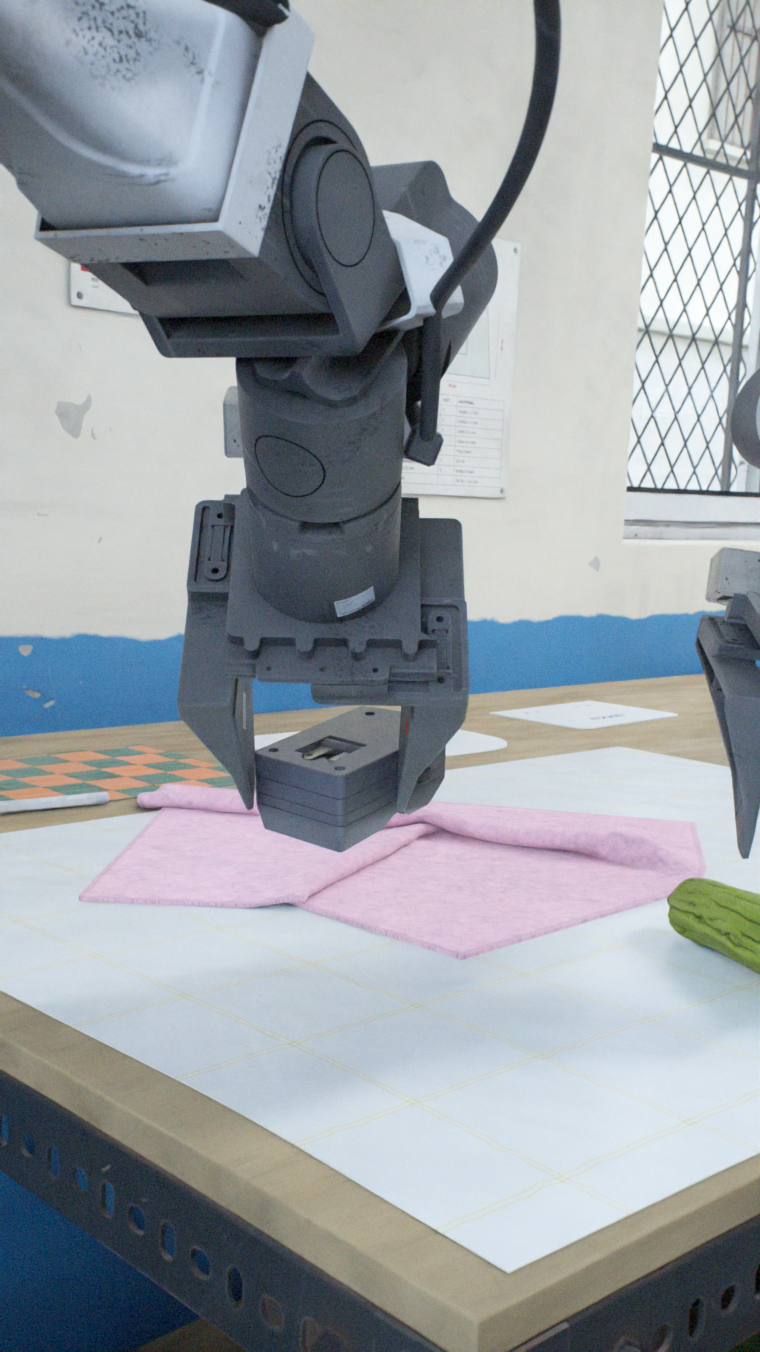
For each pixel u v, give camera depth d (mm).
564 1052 594
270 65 394
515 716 1525
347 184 430
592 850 909
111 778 1115
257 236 404
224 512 588
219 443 1474
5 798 1029
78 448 1365
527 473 1801
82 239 417
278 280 419
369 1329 436
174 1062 567
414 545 572
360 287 441
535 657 1853
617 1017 637
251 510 521
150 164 380
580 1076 570
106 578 1401
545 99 362
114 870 837
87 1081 550
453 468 1705
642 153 1876
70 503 1365
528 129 373
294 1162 490
